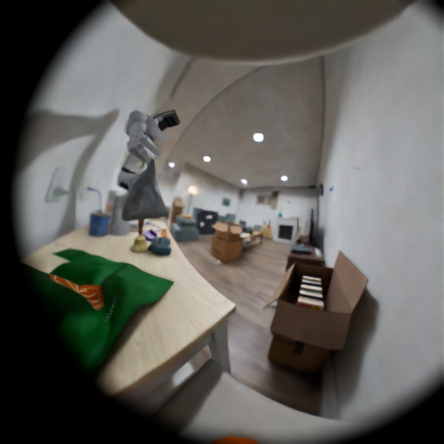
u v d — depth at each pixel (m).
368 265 0.222
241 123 1.173
